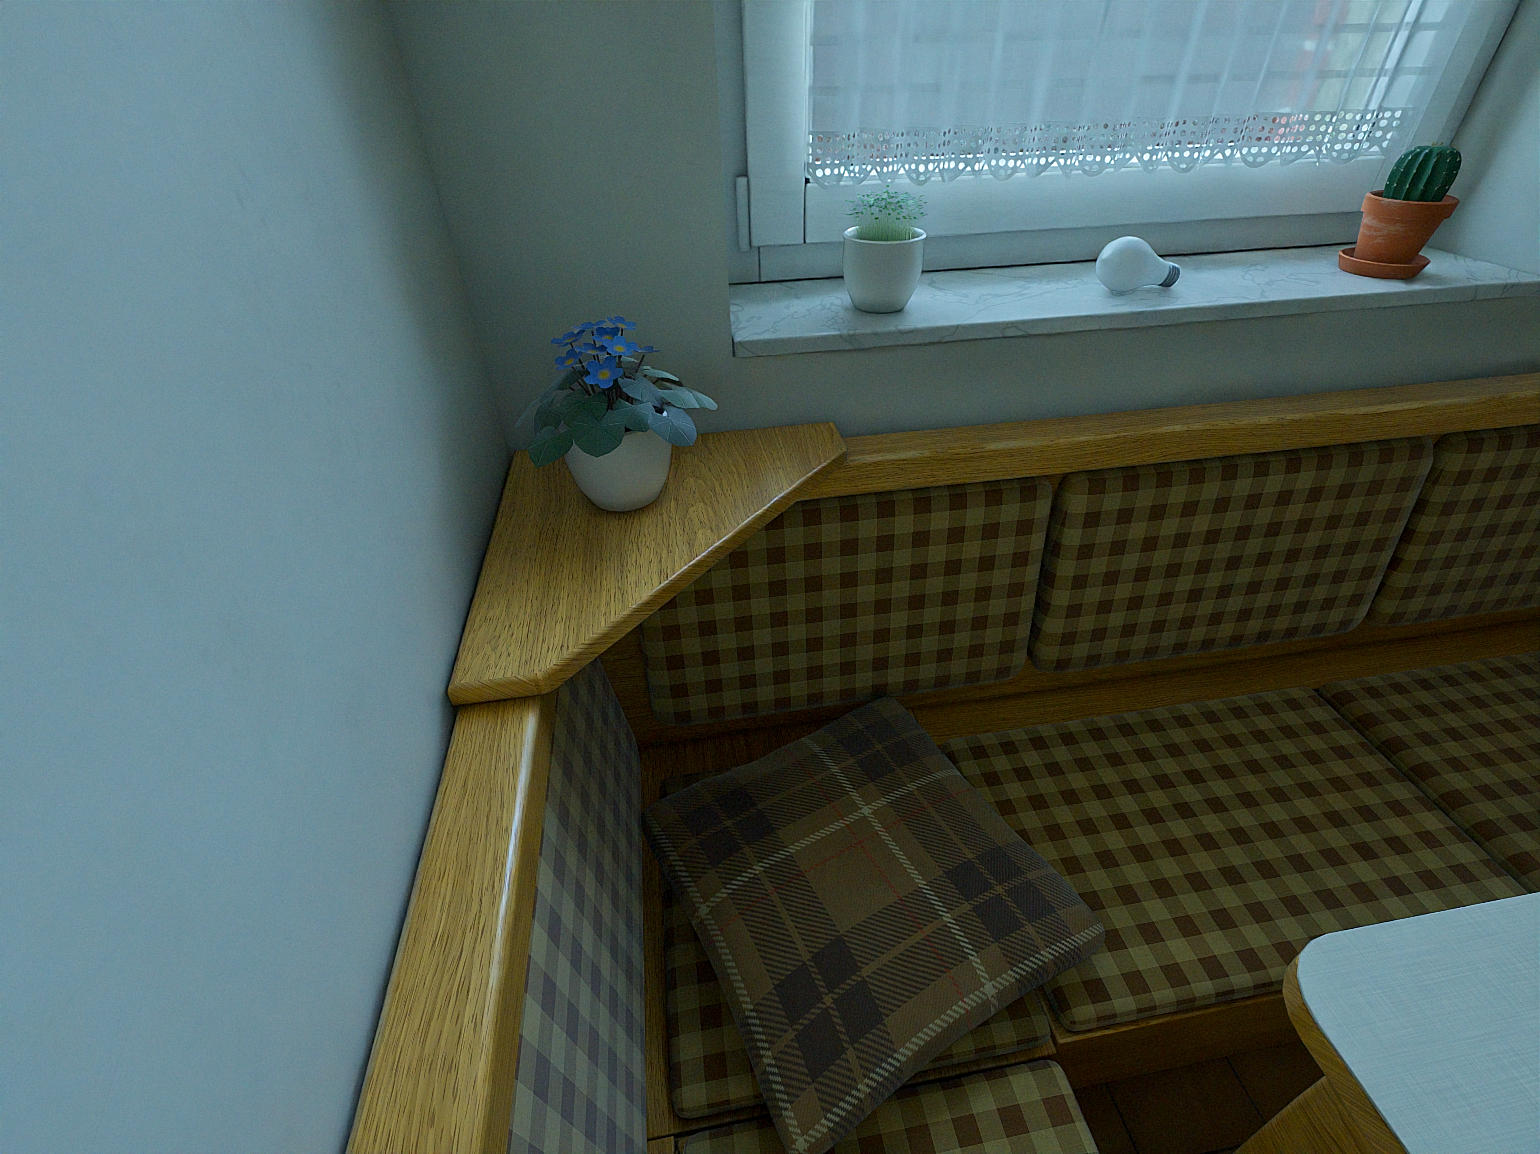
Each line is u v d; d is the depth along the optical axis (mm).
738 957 677
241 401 295
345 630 361
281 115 356
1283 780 940
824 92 733
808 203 828
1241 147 858
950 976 651
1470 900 807
